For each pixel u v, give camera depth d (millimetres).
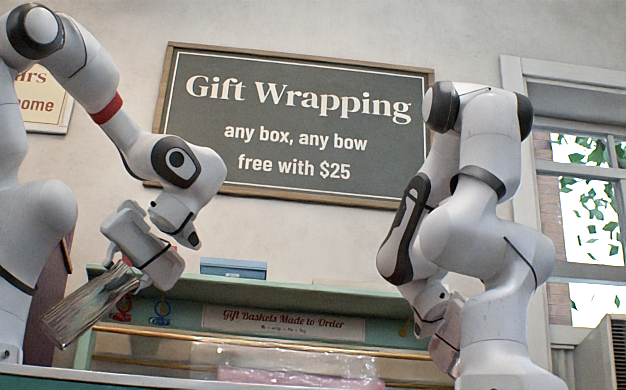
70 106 2744
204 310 2354
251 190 2661
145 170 1822
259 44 2973
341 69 2947
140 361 2240
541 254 1541
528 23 3171
